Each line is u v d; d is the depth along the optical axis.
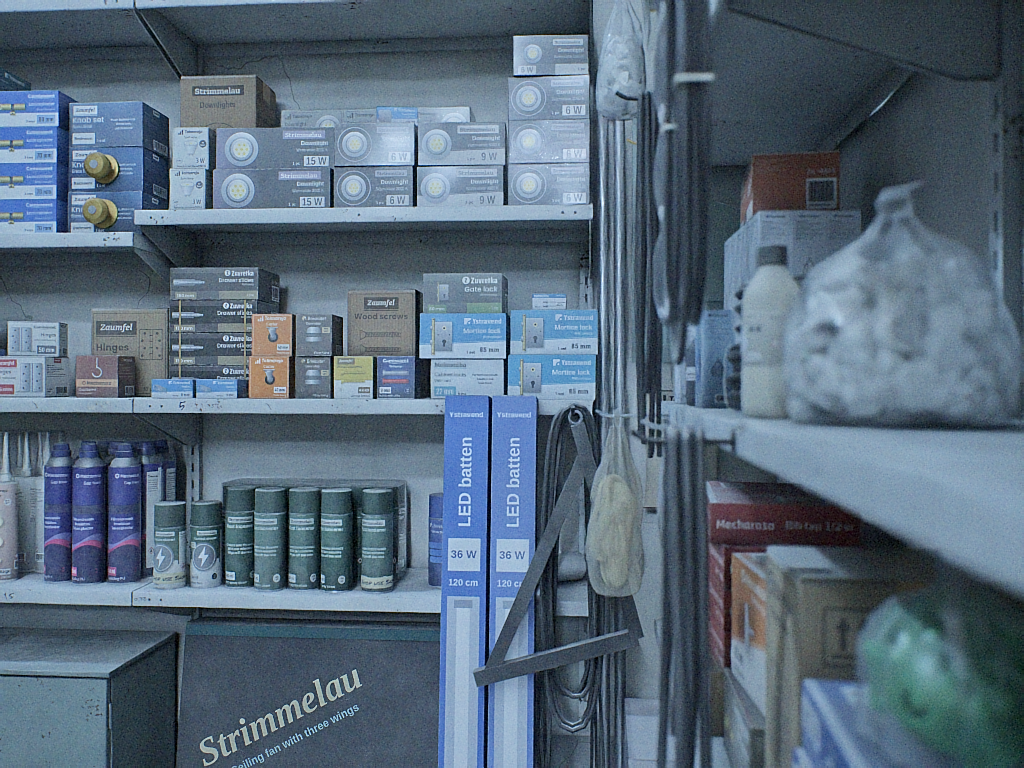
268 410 1.809
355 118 1.949
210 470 2.128
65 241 1.844
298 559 1.831
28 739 1.824
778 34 1.075
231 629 2.009
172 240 1.985
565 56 1.783
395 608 1.788
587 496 1.673
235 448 2.123
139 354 1.977
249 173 1.839
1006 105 0.883
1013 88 0.883
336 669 1.976
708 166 0.709
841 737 0.607
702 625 0.751
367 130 1.810
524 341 1.807
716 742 1.144
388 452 2.094
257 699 1.979
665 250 0.839
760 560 1.073
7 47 2.131
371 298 1.905
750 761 0.938
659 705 0.876
